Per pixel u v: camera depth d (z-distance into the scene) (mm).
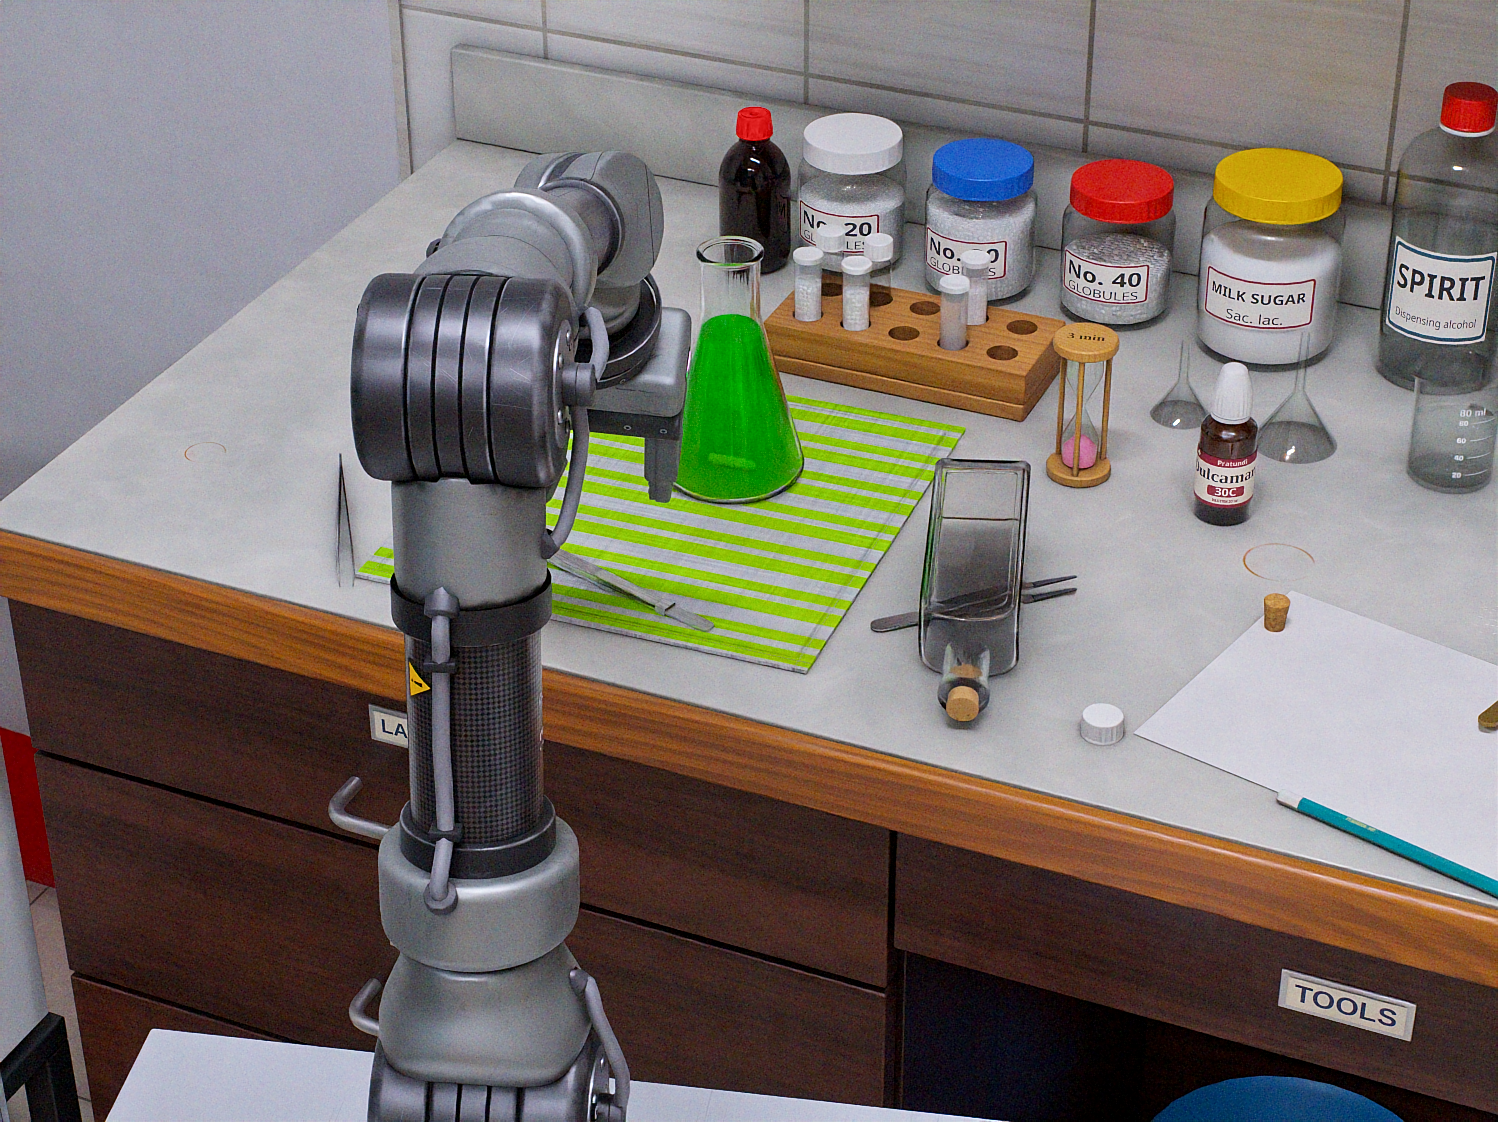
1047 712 1539
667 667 1576
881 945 1592
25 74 2305
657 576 1647
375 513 1711
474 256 1069
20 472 2530
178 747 1744
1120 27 1906
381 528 1697
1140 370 1850
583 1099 1146
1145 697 1550
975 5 1940
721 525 1692
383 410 1023
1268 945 1483
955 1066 1767
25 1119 2526
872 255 1835
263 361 1867
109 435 1789
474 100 2125
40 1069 2009
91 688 1750
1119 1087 2245
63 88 2297
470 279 1043
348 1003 1796
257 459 1764
